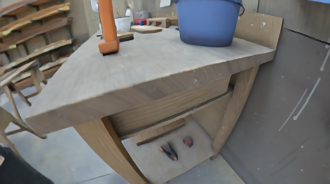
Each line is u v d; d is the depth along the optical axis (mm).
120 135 334
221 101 639
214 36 274
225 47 294
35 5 1405
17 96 1597
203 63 197
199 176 718
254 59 267
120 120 307
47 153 756
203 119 861
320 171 191
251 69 379
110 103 147
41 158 693
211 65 199
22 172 324
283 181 342
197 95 404
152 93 171
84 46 431
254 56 259
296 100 296
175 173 630
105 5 201
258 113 473
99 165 771
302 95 271
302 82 265
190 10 255
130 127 337
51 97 128
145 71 177
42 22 1770
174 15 845
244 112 553
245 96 457
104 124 210
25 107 1297
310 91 241
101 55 272
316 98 223
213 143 734
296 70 278
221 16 240
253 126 512
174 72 172
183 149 770
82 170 709
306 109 261
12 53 1570
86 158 805
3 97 1566
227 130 583
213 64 200
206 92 420
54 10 1686
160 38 398
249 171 565
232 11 235
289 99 323
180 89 193
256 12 346
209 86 411
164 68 183
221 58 219
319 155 205
